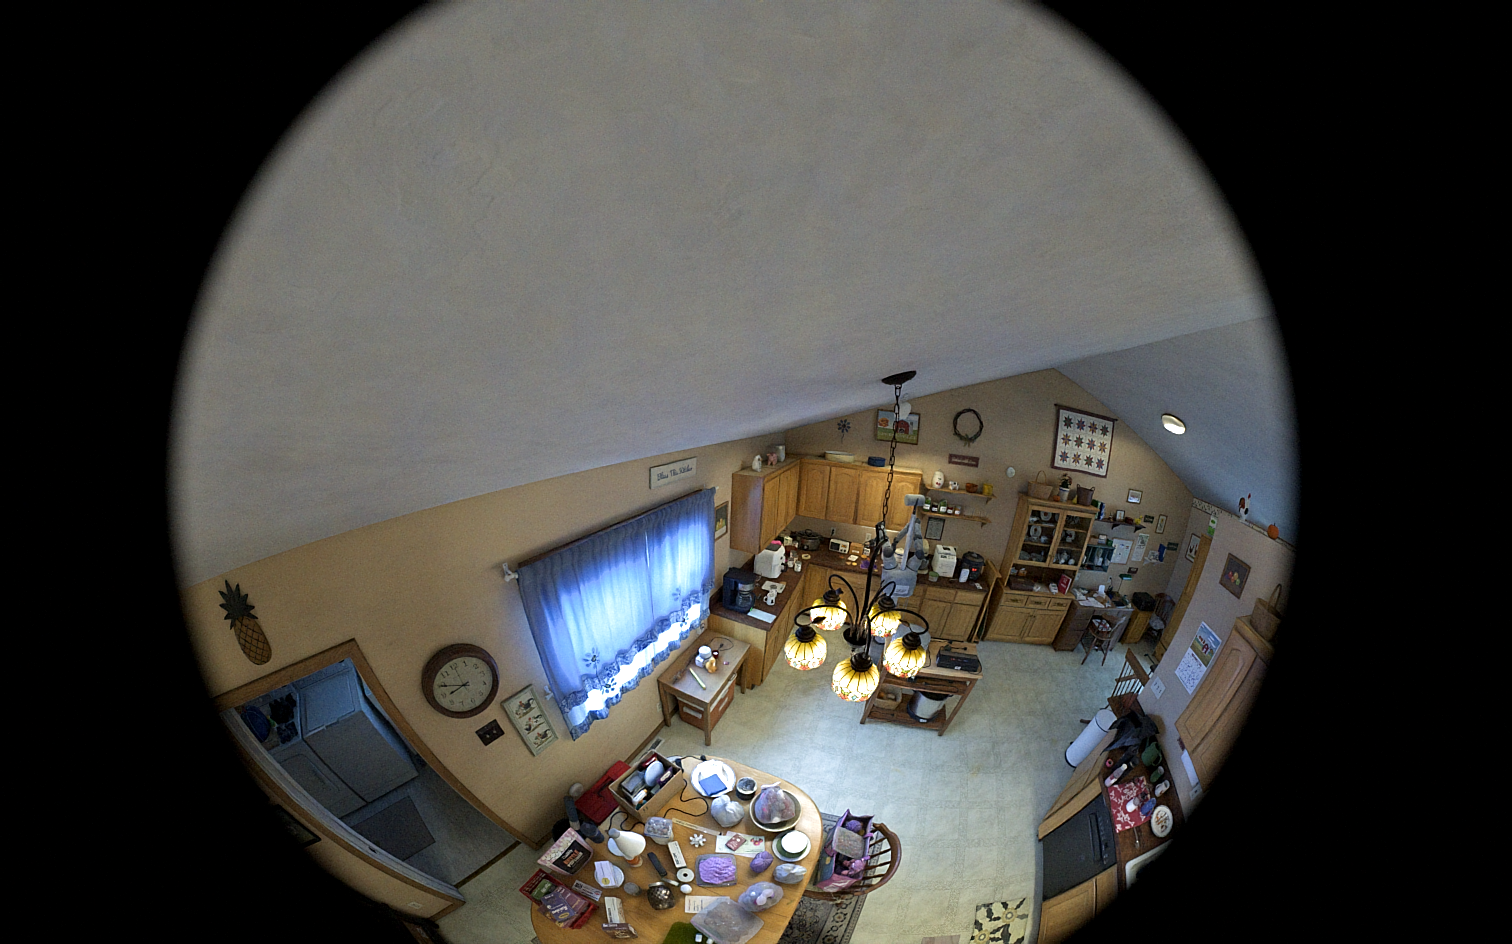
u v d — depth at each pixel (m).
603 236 0.115
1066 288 0.225
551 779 1.192
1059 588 2.645
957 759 1.661
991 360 0.958
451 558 0.877
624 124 0.058
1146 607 1.729
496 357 0.184
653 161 0.079
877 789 1.601
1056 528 2.599
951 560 3.255
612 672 1.613
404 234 0.052
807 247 0.167
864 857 0.717
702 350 0.328
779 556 3.397
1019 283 0.230
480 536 0.995
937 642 2.257
